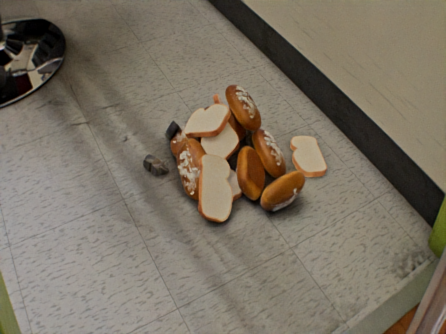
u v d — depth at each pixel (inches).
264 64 65.12
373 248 44.34
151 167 48.67
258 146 49.00
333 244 44.36
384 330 38.06
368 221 46.70
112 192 46.59
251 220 45.66
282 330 37.78
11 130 51.70
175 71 62.14
